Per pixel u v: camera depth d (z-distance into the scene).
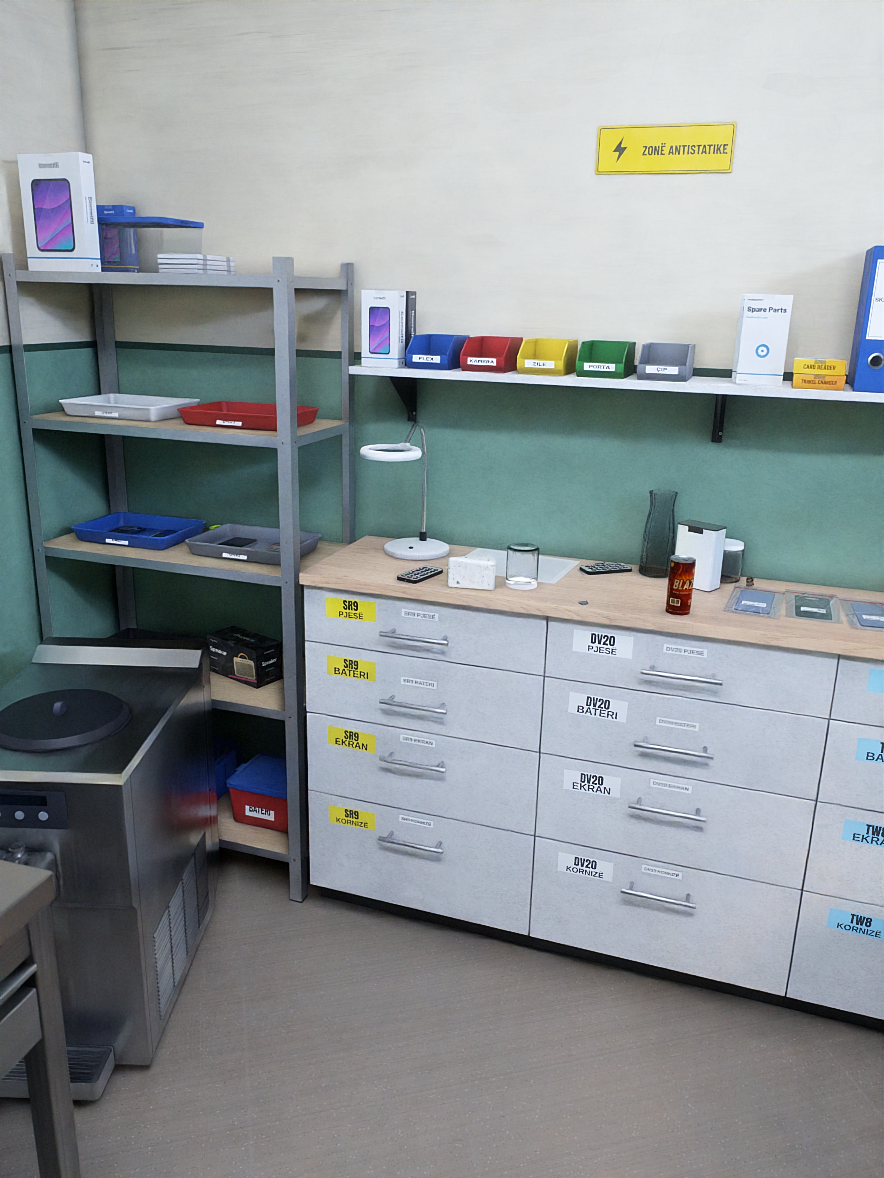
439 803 2.299
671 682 2.023
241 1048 2.058
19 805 1.772
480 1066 2.026
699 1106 1.940
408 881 2.393
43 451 2.538
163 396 2.684
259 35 2.317
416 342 2.254
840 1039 2.126
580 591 2.140
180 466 2.729
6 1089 1.872
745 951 2.139
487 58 2.162
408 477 2.506
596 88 2.105
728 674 1.978
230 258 2.323
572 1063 2.040
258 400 2.589
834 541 2.200
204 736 2.323
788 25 1.955
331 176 2.354
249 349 2.556
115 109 2.494
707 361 2.184
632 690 2.058
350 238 2.381
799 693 1.940
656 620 1.976
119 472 2.799
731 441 2.215
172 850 2.085
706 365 2.187
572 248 2.214
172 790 2.071
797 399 2.144
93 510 2.757
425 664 2.207
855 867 2.002
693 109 2.054
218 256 2.267
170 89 2.430
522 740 2.178
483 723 2.199
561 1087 1.978
